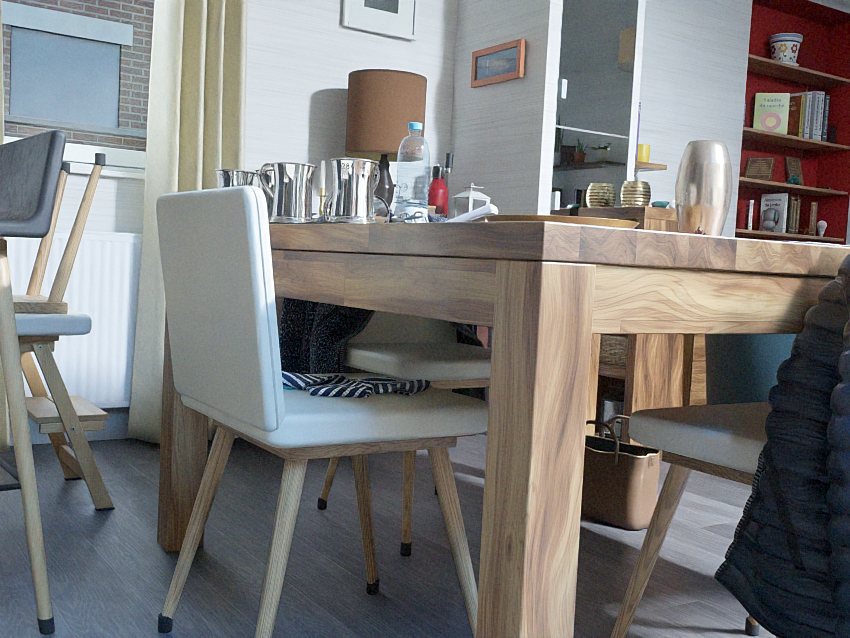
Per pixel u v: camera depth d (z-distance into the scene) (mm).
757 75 5561
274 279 1678
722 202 2085
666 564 2256
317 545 2261
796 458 1248
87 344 3221
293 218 1892
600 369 3569
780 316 1306
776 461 1262
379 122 3496
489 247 1131
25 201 1695
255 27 3564
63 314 2382
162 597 1877
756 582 1303
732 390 3392
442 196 3900
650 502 2550
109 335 3258
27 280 3097
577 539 1117
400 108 3505
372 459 3256
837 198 5837
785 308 1311
